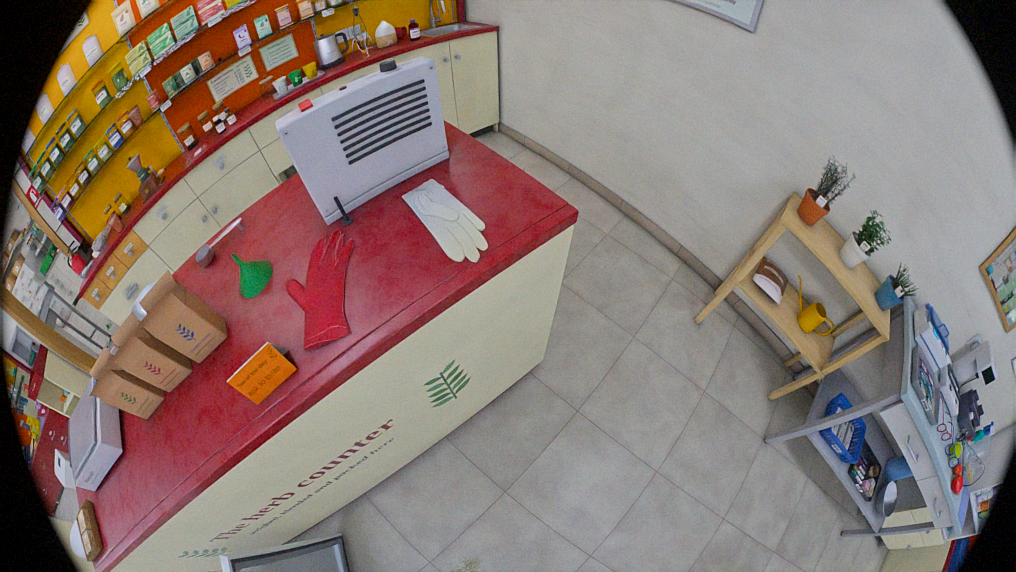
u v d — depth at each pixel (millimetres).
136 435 269
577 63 1378
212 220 1153
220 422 333
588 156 1795
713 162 1167
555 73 1537
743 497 994
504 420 1232
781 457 1065
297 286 464
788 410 1188
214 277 482
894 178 472
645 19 928
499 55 1746
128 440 255
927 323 407
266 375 358
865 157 550
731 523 937
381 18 1341
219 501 339
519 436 1199
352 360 407
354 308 450
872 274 698
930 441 276
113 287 712
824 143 677
